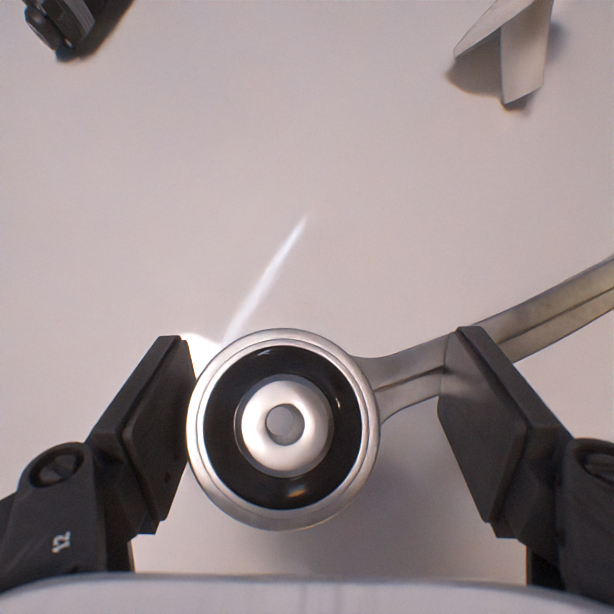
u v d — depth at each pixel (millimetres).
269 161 245
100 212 243
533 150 239
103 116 256
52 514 59
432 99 248
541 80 228
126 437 73
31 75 262
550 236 228
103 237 240
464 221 232
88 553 53
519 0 199
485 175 237
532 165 237
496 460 75
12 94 260
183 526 208
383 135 245
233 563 204
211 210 240
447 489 206
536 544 69
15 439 220
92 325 230
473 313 222
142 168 247
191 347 226
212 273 233
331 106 250
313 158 244
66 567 51
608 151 236
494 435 76
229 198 241
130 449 75
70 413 222
